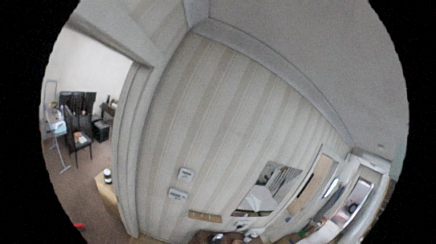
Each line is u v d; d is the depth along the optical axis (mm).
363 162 1339
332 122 839
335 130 889
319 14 174
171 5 255
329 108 741
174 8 284
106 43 155
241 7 336
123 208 466
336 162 1084
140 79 410
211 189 713
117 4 68
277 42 474
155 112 585
